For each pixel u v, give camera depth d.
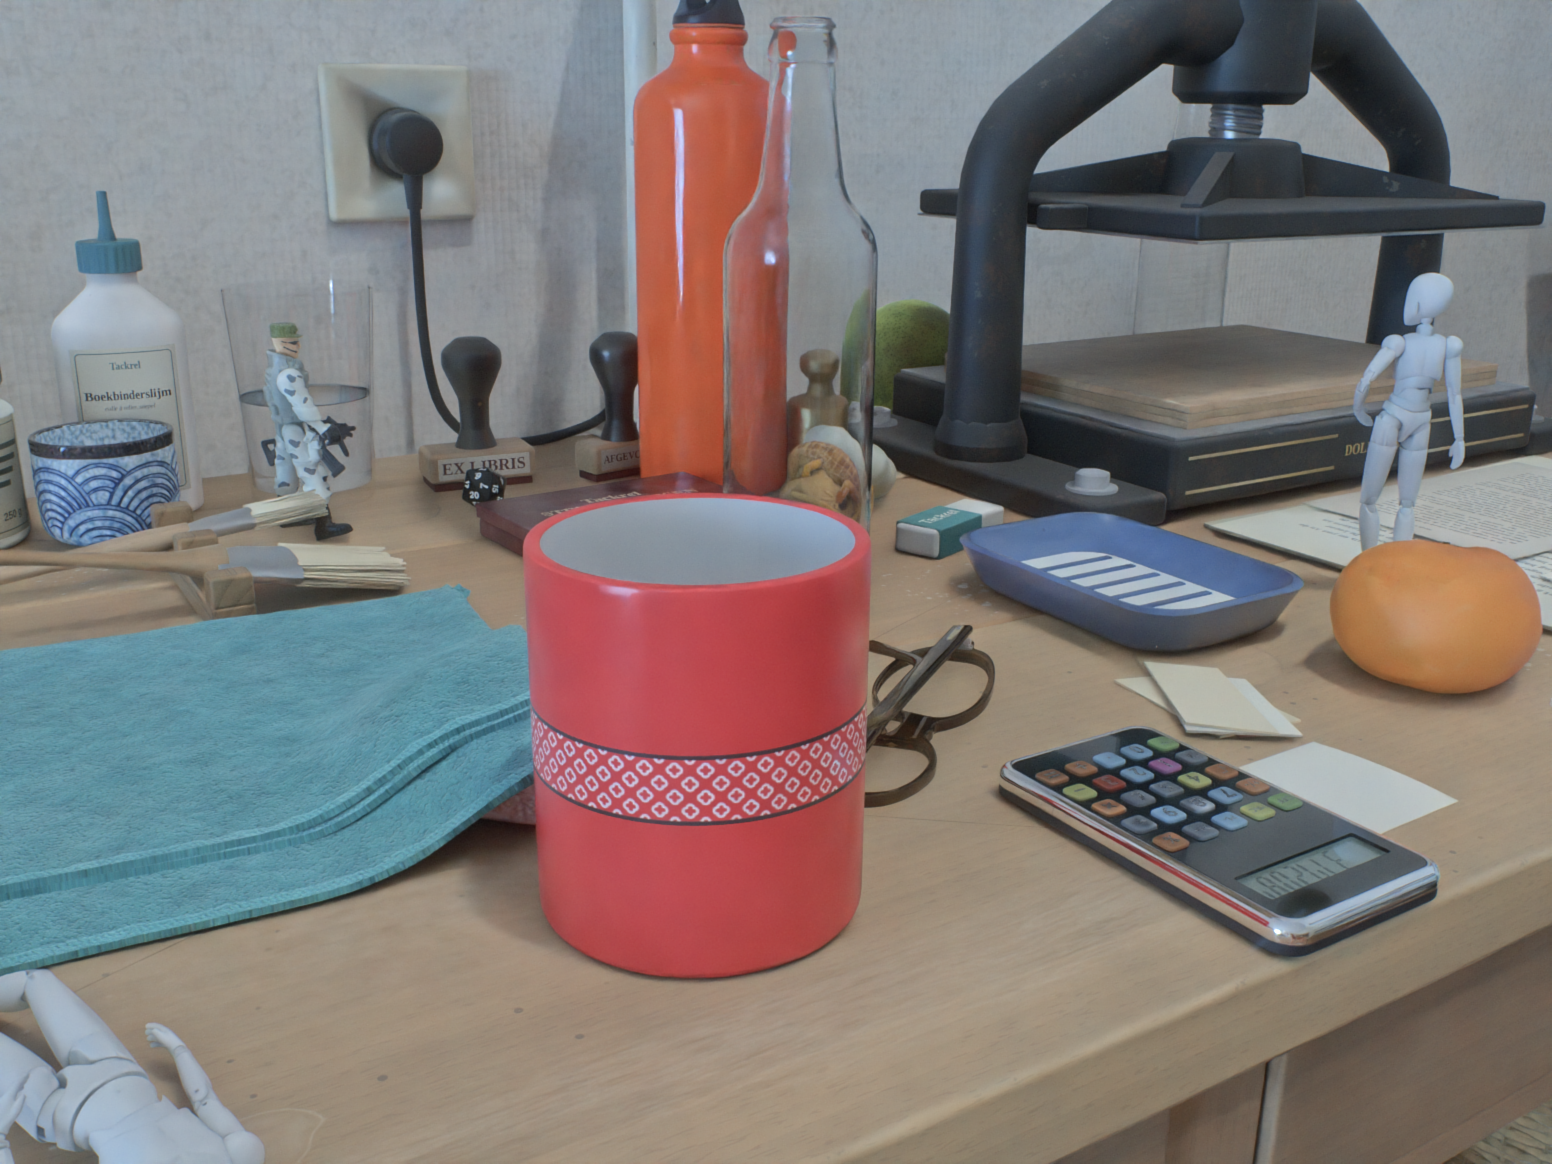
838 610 0.319
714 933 0.326
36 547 0.650
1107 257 1.108
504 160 0.841
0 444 0.632
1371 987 0.364
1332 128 1.203
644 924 0.327
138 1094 0.264
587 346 0.899
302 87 0.772
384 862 0.368
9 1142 0.276
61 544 0.655
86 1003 0.320
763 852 0.323
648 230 0.712
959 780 0.433
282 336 0.642
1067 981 0.333
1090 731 0.469
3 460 0.635
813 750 0.323
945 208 0.827
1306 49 0.783
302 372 0.646
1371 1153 0.452
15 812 0.385
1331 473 0.764
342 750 0.406
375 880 0.365
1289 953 0.340
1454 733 0.470
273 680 0.477
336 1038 0.309
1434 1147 0.482
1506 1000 0.473
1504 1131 1.101
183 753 0.422
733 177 0.693
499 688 0.410
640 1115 0.287
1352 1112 0.439
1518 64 1.312
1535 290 1.418
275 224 0.783
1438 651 0.481
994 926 0.355
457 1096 0.292
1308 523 0.695
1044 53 1.026
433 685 0.415
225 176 0.763
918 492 0.763
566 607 0.313
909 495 0.757
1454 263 1.338
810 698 0.319
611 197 0.882
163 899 0.353
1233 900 0.351
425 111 0.801
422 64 0.802
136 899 0.353
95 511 0.628
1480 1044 0.472
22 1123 0.263
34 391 0.742
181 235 0.760
